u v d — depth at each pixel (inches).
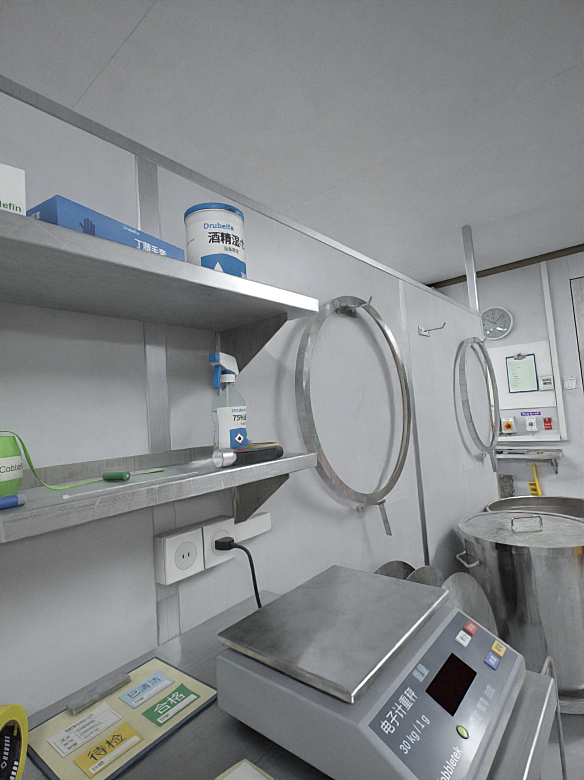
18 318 25.44
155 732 21.50
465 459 86.71
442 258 132.04
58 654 25.25
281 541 41.37
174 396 33.49
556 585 57.54
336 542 48.52
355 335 56.83
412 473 66.27
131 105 59.64
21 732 19.04
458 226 108.85
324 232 106.55
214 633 31.35
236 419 32.18
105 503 20.60
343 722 17.27
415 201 93.81
